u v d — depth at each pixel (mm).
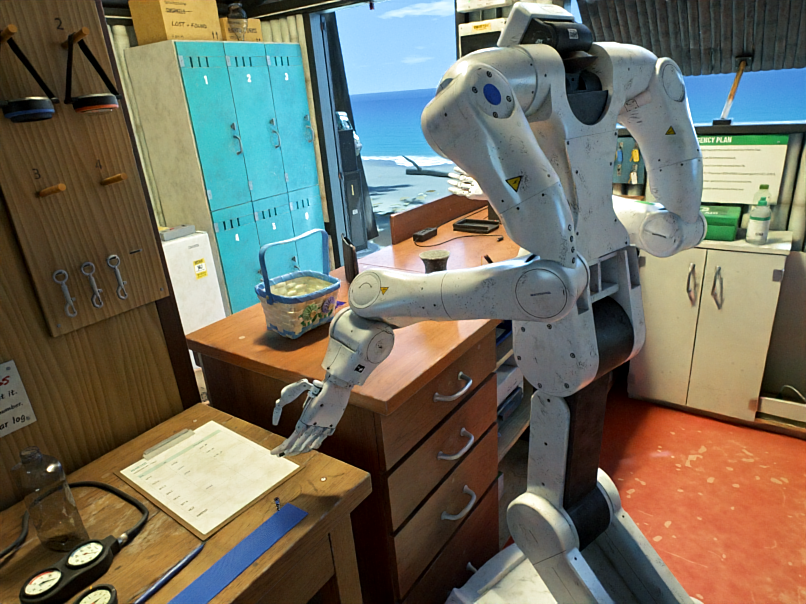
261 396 1273
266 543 878
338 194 3715
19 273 972
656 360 2479
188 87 2783
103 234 1068
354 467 1044
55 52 952
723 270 2191
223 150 3008
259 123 3176
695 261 2239
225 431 1184
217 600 787
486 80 703
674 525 1905
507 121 697
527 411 1888
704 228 1016
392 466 1144
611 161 903
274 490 999
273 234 3395
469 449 1436
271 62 3177
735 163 2270
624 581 1181
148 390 1214
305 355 1217
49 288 1004
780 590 1641
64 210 1004
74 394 1084
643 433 2401
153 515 964
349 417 1109
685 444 2309
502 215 726
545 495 1104
